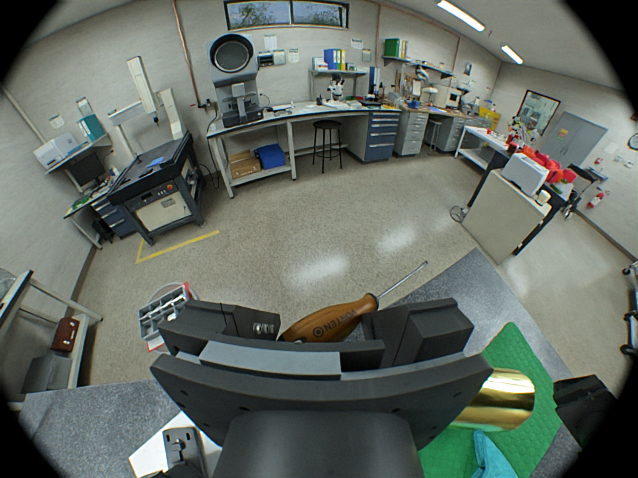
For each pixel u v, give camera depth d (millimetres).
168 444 165
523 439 131
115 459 129
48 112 798
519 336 268
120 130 1286
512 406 121
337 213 1985
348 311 148
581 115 1345
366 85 2343
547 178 996
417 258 1581
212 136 1574
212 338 51
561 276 1186
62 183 1242
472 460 139
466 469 132
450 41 1878
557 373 182
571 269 1210
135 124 1527
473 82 2637
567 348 717
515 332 278
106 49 803
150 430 187
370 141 2349
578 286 1045
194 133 2022
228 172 2349
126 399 216
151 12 787
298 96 2212
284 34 1502
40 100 681
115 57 905
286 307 1359
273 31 1436
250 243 1766
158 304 669
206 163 2402
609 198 1284
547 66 1384
